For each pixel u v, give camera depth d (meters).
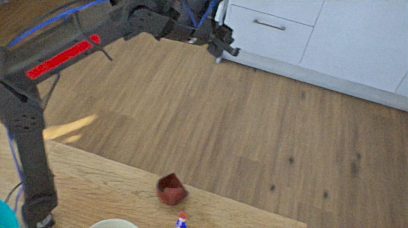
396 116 2.517
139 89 2.374
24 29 0.561
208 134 2.197
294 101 2.487
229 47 0.700
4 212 0.838
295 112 2.417
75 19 0.592
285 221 1.005
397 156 2.274
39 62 0.593
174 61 2.604
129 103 2.282
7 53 0.609
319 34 2.309
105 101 2.268
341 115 2.454
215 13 2.818
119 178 1.028
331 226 1.893
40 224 0.873
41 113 0.645
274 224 0.995
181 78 2.495
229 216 0.994
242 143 2.185
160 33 0.655
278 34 2.384
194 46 2.748
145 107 2.277
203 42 0.719
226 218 0.988
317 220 1.906
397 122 2.479
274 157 2.145
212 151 2.117
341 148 2.259
